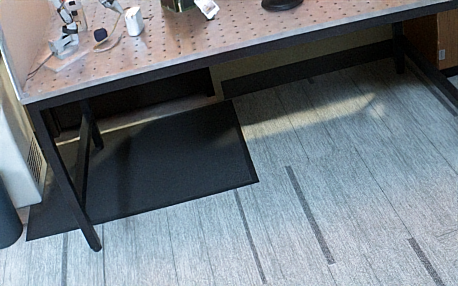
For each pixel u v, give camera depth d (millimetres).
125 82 1764
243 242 2052
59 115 2698
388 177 2352
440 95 2866
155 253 1992
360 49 3146
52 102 1679
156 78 1804
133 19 1933
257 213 2190
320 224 2129
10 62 1551
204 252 2004
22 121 2215
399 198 2238
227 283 1874
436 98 2844
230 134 2656
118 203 2233
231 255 1993
